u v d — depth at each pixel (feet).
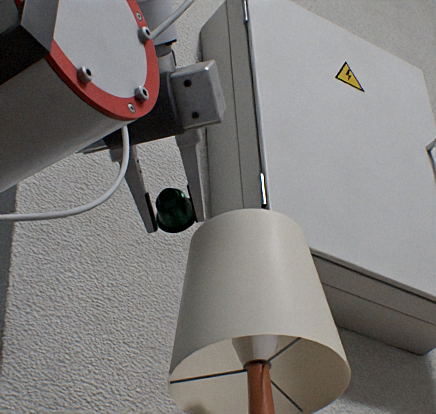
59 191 3.439
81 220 3.424
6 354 2.964
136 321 3.318
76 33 1.655
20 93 1.606
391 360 3.954
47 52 1.551
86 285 3.281
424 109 4.491
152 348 3.294
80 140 1.716
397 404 3.832
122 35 1.792
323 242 3.550
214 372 3.037
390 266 3.699
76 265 3.303
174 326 3.402
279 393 3.026
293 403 2.945
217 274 2.807
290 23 4.238
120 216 3.540
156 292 3.440
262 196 3.519
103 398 3.075
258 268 2.786
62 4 1.654
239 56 4.040
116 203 3.564
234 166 3.779
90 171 3.577
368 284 3.666
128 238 3.504
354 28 5.257
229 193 3.744
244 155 3.744
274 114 3.807
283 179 3.617
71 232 3.369
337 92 4.151
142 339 3.291
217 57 4.203
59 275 3.239
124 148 2.501
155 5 2.623
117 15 1.806
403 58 5.385
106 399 3.080
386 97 4.357
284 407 3.003
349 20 5.274
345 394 3.698
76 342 3.133
